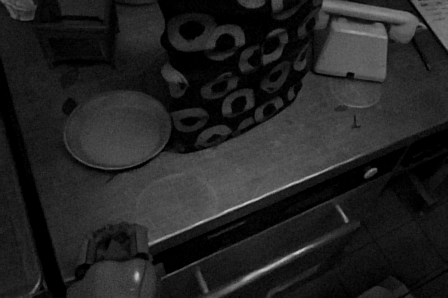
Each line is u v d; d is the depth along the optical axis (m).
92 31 0.683
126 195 0.627
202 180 0.667
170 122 0.687
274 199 0.699
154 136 0.689
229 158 0.700
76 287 0.414
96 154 0.650
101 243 0.506
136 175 0.649
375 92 0.858
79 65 0.742
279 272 1.107
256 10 0.520
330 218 0.973
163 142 0.673
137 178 0.646
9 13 0.778
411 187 1.833
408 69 0.919
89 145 0.656
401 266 1.614
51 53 0.699
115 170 0.646
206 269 0.800
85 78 0.731
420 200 1.805
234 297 1.063
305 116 0.784
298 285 1.396
